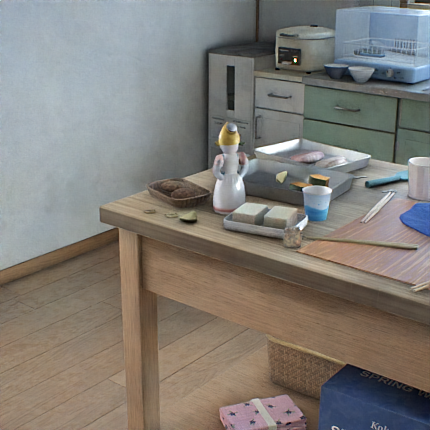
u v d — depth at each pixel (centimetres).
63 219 360.5
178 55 398.1
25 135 332.5
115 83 367.7
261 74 392.4
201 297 171.1
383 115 347.1
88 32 347.5
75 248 369.5
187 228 164.9
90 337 294.9
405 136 342.9
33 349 285.5
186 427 201.2
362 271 143.7
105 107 366.0
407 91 334.4
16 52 319.2
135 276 181.6
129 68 372.7
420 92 331.1
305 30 384.4
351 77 365.9
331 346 151.7
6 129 323.9
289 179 198.3
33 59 326.9
